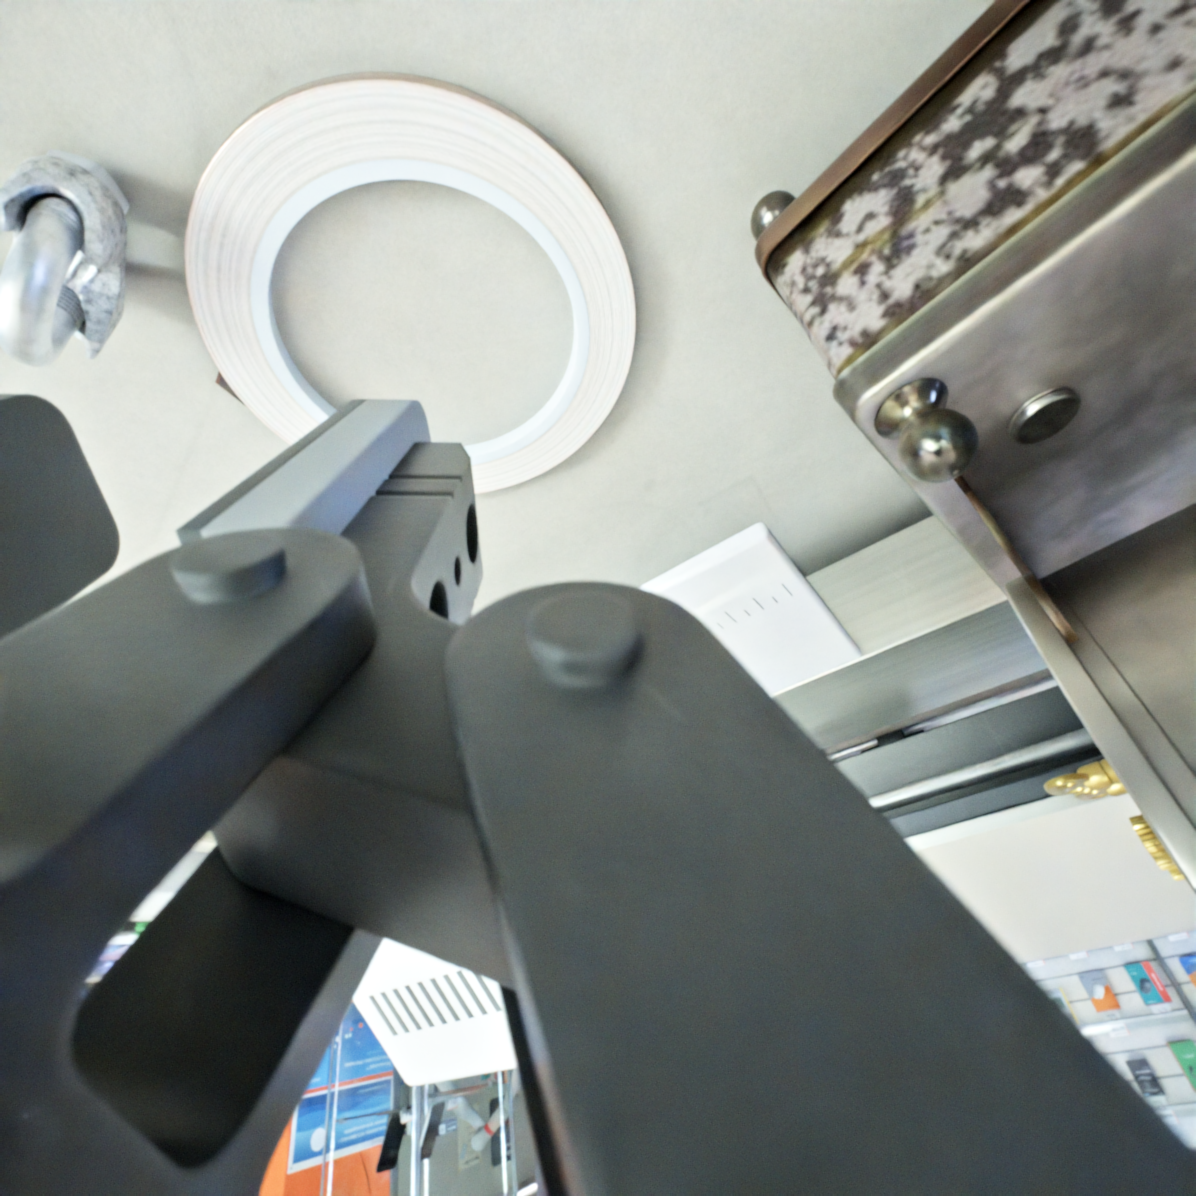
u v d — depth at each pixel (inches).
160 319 5.77
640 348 6.88
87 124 4.56
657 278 6.25
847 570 10.23
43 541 2.64
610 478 8.46
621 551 9.83
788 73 5.03
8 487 2.48
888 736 12.36
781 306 6.75
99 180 4.50
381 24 4.39
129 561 8.21
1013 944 8.66
